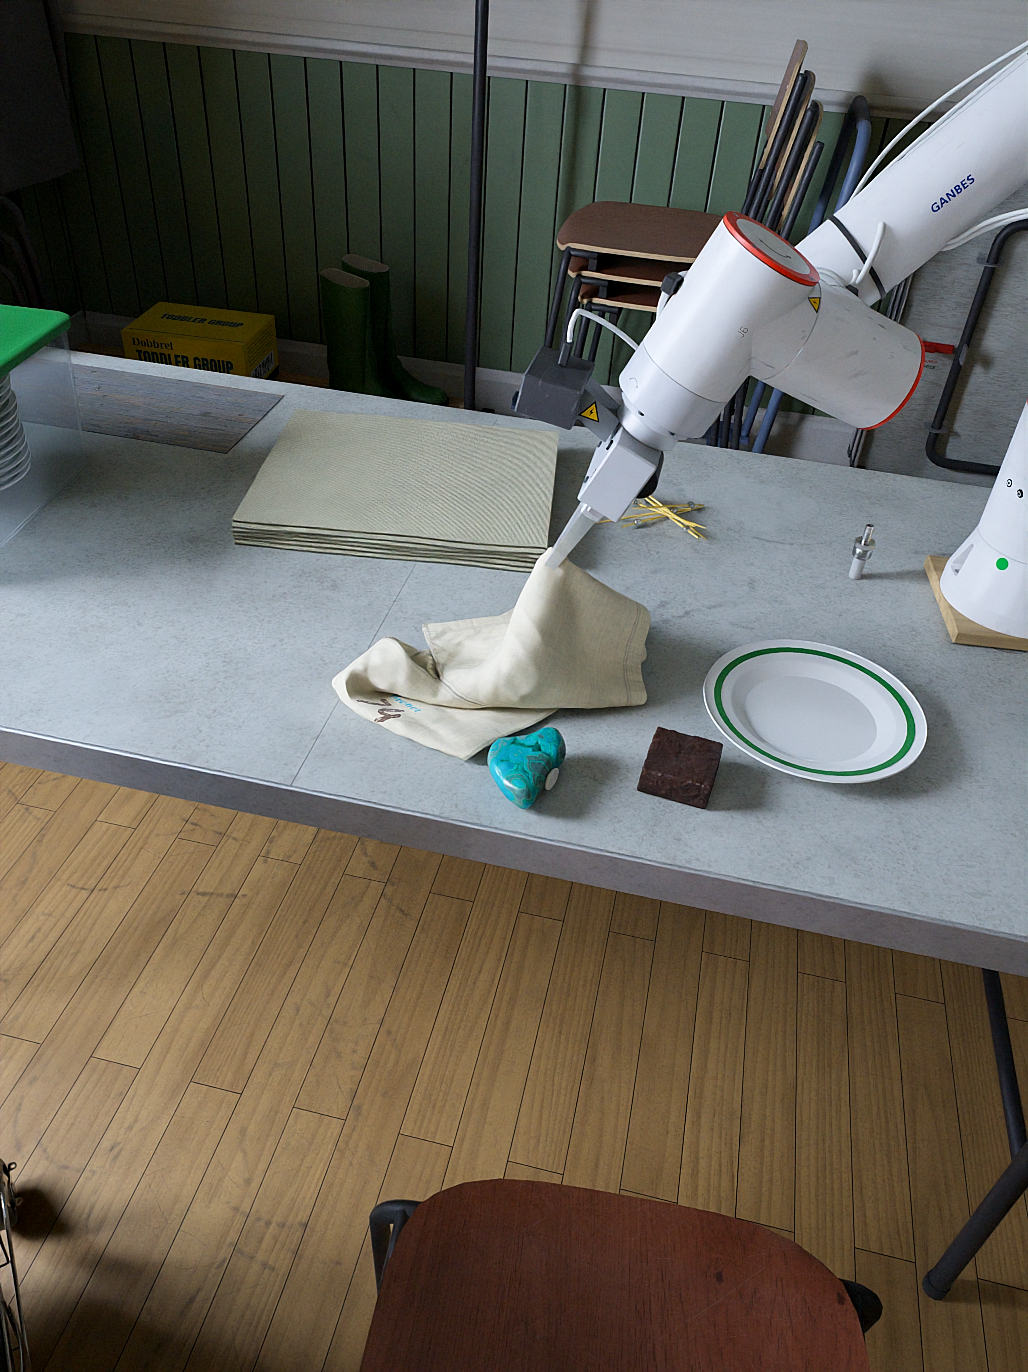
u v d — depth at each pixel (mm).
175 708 921
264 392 1441
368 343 2685
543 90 2605
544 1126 1415
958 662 1041
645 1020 1552
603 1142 1402
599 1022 1545
